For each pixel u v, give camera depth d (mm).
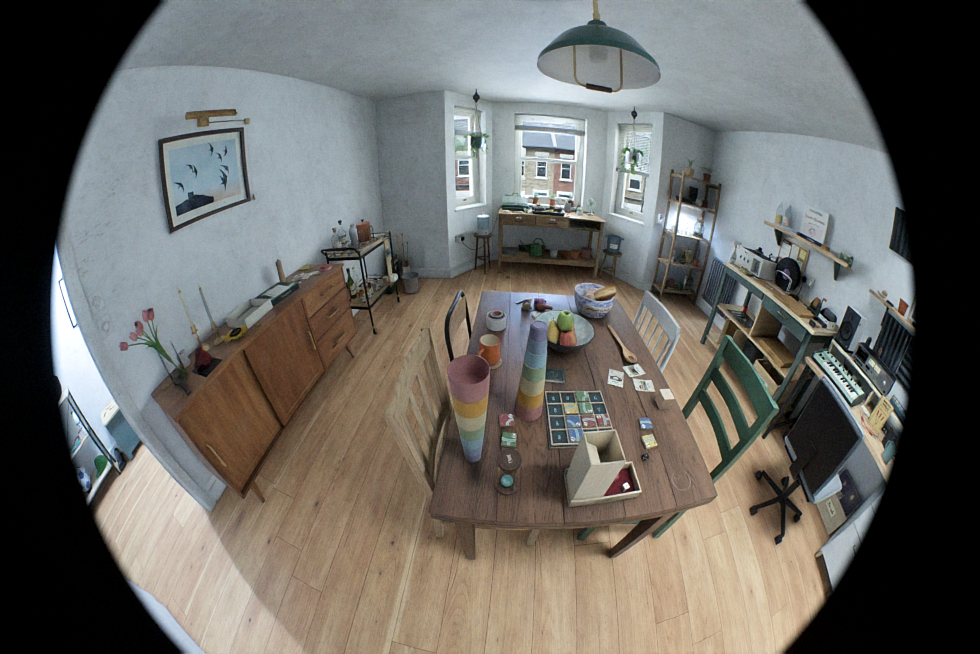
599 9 780
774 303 1244
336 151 2147
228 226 1119
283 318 1314
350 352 2180
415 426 1643
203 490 783
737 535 724
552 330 1092
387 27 1017
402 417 635
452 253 3585
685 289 3095
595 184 3569
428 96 2593
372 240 2631
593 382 930
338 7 679
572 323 1057
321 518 1028
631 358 1019
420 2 816
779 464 943
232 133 947
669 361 2108
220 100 756
